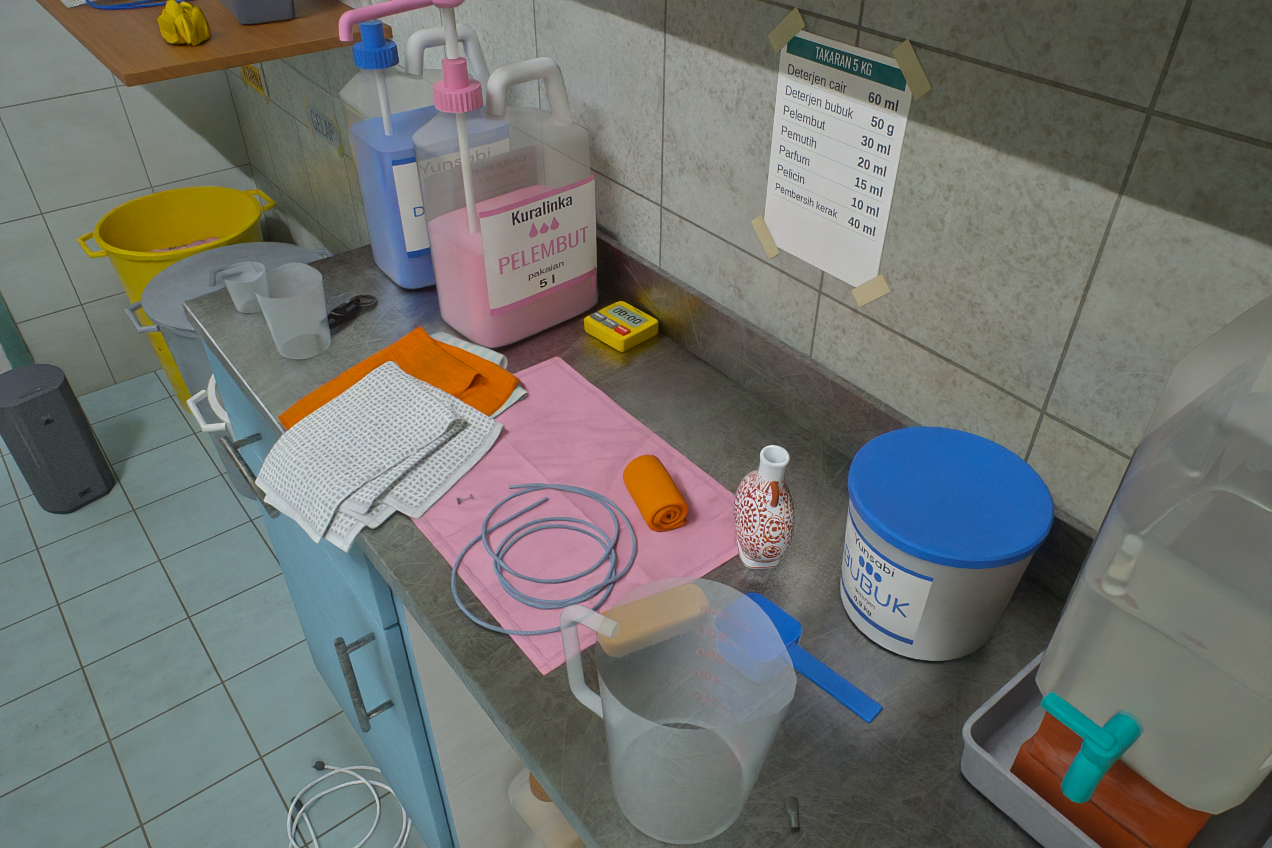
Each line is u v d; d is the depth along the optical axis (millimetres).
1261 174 562
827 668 687
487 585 797
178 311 1801
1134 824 550
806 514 871
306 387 1027
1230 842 618
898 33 724
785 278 939
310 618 1429
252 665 1752
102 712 1668
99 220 2135
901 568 679
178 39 1324
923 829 627
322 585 1195
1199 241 606
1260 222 572
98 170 2190
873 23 739
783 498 772
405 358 1039
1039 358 737
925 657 733
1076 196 660
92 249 2268
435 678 1039
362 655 1156
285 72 1910
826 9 770
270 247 2019
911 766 664
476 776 1197
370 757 1601
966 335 786
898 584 691
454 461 913
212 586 1908
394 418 929
